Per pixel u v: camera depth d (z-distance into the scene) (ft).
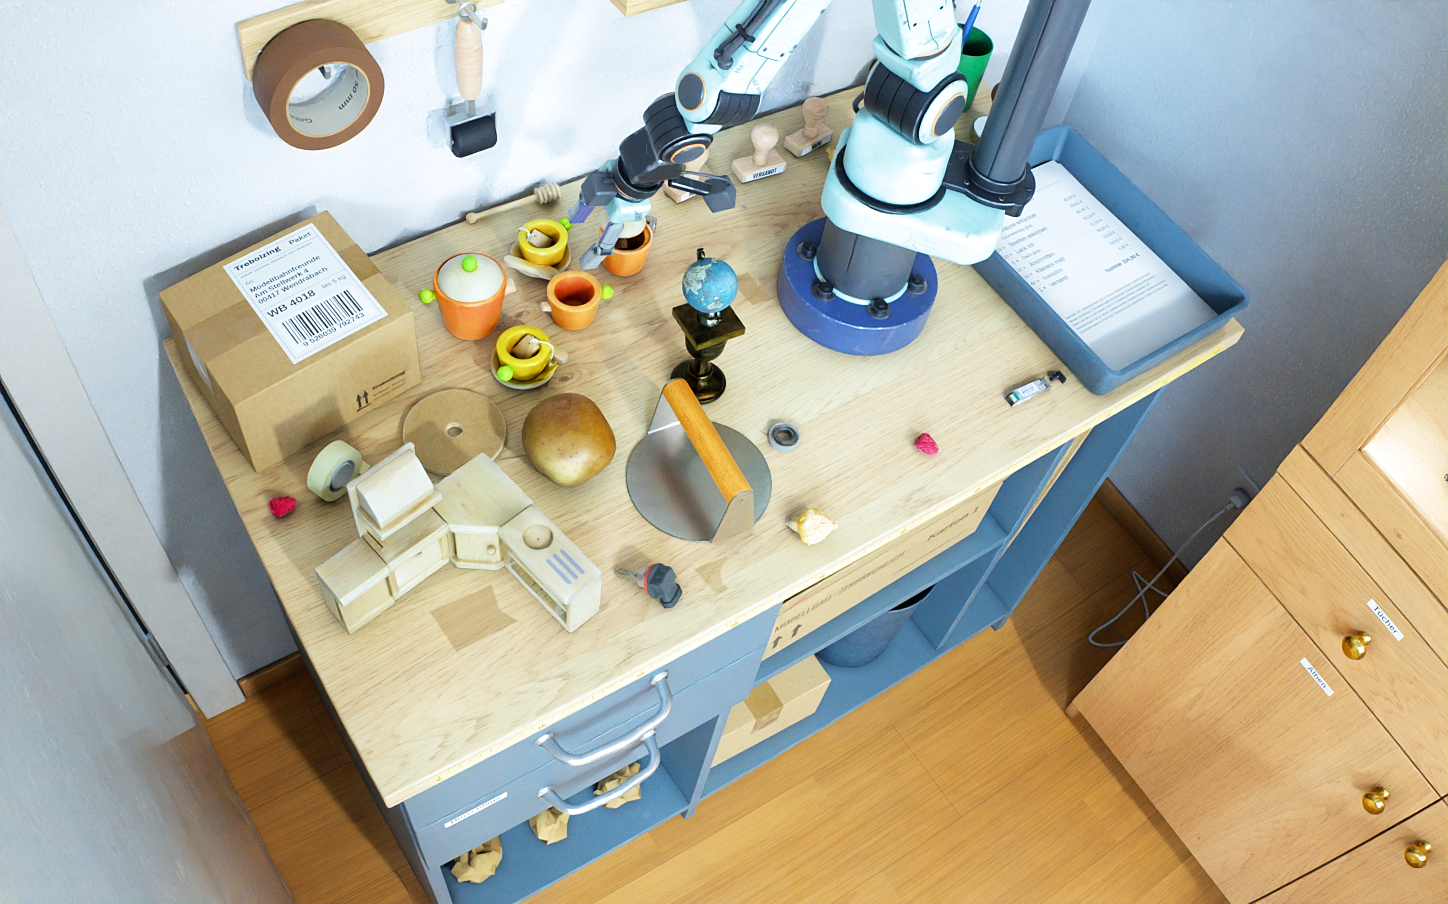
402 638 3.389
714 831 6.000
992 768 6.358
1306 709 4.813
